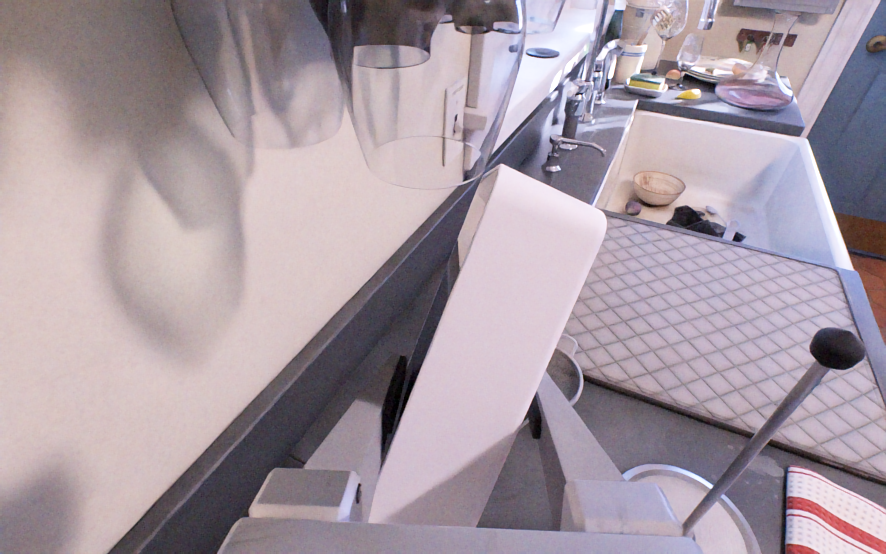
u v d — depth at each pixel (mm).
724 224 1343
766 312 671
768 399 553
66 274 254
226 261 358
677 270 743
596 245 112
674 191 1424
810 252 966
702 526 438
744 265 758
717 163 1411
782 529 443
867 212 2264
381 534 70
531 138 1063
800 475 474
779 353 610
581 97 1036
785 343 624
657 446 508
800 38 2014
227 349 388
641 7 1541
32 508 276
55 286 251
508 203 109
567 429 110
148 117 270
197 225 324
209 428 396
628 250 782
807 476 472
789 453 505
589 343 616
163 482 366
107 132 252
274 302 426
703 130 1379
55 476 283
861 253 2387
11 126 214
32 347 250
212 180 324
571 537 70
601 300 683
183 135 294
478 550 68
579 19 1277
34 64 215
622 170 1531
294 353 480
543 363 116
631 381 567
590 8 1390
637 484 87
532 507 453
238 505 431
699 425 530
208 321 359
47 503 284
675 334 632
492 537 70
